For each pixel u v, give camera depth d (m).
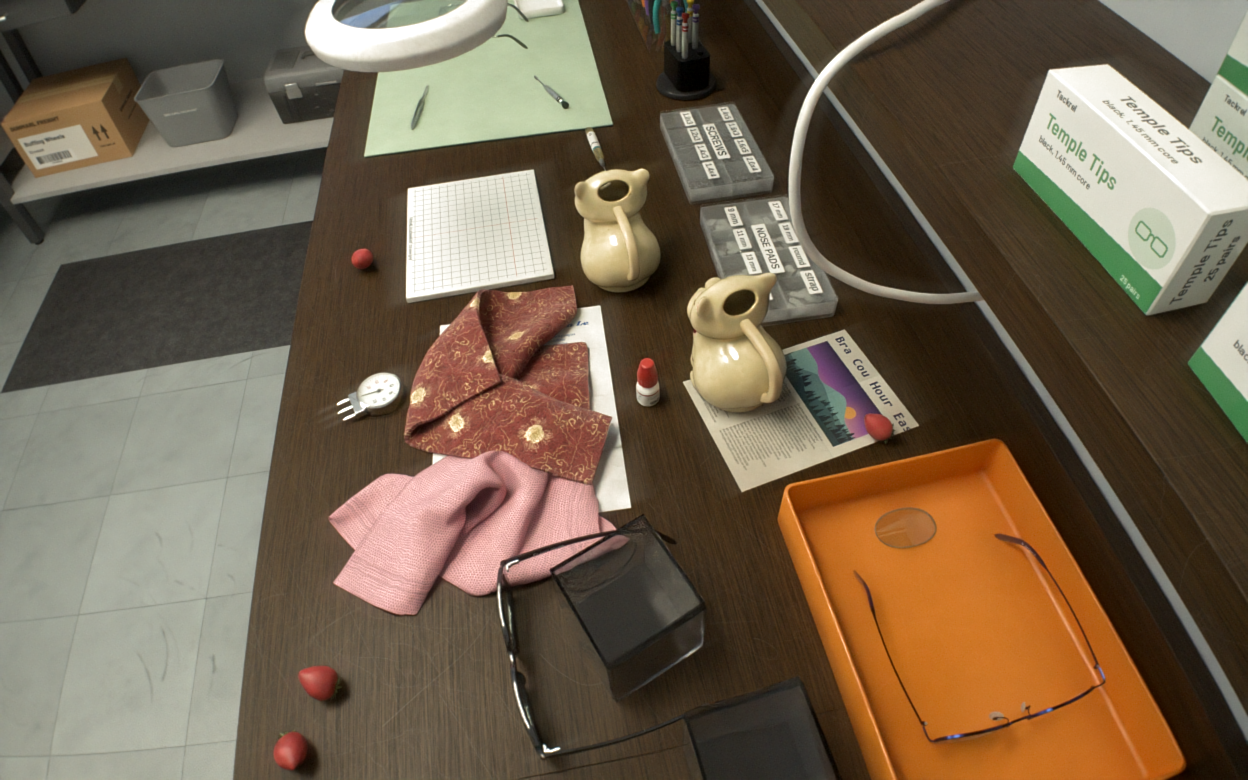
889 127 0.342
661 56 1.125
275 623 0.537
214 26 2.444
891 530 0.573
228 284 2.107
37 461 1.697
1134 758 0.444
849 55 0.370
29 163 2.184
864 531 0.573
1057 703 0.475
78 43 2.362
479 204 0.870
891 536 0.569
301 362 0.718
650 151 0.949
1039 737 0.461
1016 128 0.329
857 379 0.682
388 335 0.739
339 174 0.937
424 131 0.993
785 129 0.975
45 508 1.604
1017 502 0.561
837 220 0.842
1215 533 0.189
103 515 1.593
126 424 1.774
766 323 0.735
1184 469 0.204
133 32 2.387
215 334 1.969
